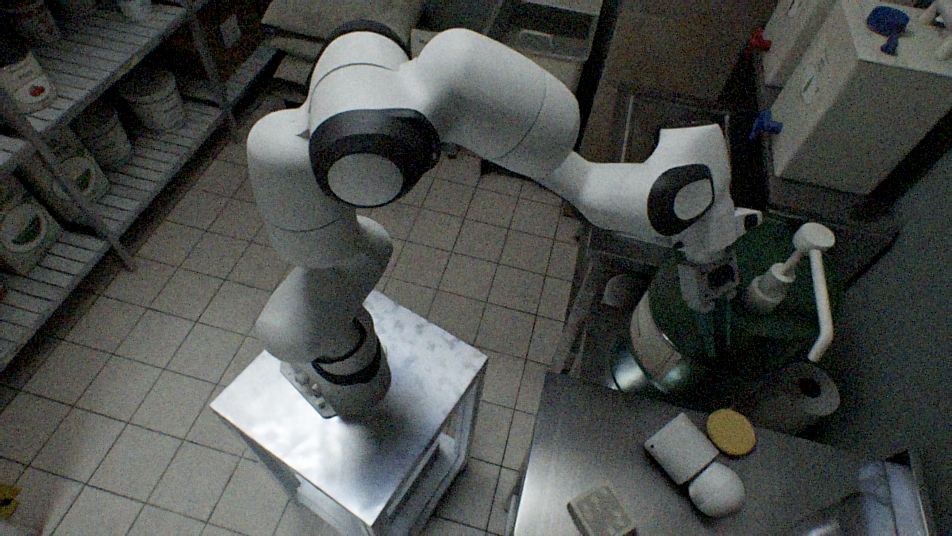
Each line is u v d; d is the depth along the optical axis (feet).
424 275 7.086
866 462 2.978
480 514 5.382
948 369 2.843
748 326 2.887
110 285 6.707
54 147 5.916
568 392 3.119
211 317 6.524
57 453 5.485
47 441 5.552
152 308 6.550
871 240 3.510
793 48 4.024
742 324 2.893
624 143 5.065
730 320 2.746
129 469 5.435
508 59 1.673
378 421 3.346
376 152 1.536
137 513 5.201
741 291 3.025
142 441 5.607
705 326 2.702
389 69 1.696
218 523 5.192
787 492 2.854
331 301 2.417
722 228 2.418
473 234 7.557
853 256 3.652
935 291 3.071
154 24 6.375
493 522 5.344
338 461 3.187
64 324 6.351
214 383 6.036
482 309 6.825
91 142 6.601
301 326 2.325
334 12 7.174
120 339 6.280
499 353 6.467
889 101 3.058
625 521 2.637
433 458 5.072
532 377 6.306
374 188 1.610
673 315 3.196
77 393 5.868
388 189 1.635
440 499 5.114
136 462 5.479
